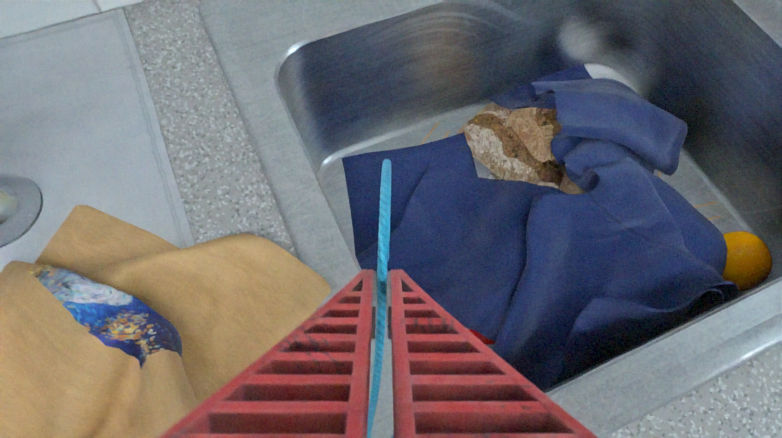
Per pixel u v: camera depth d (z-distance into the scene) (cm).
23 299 33.2
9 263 38.7
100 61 49.5
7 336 32.7
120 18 52.1
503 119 65.4
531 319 52.5
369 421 21.4
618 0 65.3
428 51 59.1
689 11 60.3
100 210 42.4
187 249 36.3
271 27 51.7
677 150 62.0
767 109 55.8
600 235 54.3
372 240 60.4
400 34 55.5
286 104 52.2
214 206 42.9
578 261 55.4
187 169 44.4
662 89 67.3
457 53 61.3
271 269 37.9
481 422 9.6
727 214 63.3
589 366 49.9
